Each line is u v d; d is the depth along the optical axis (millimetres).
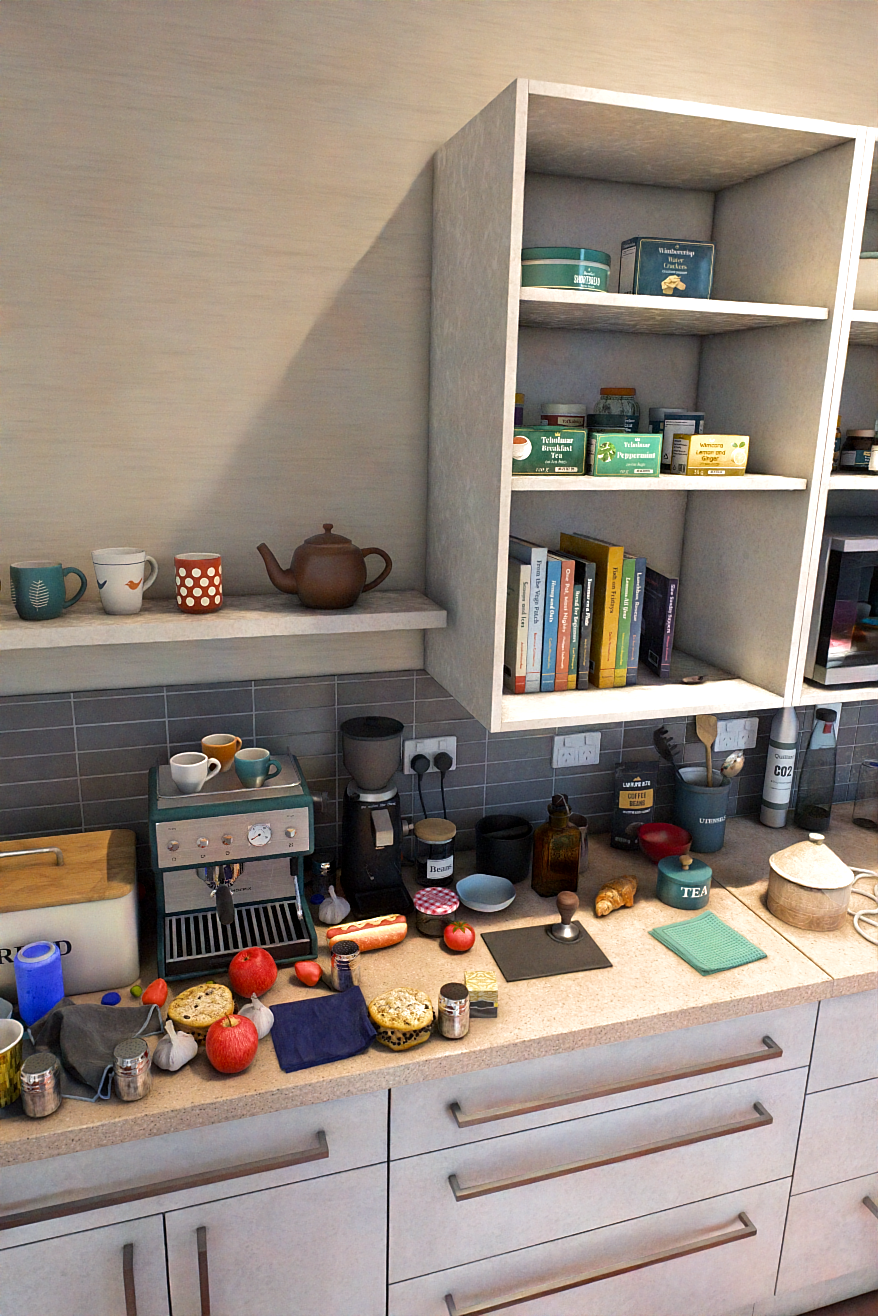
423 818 1931
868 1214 1794
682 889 1753
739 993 1510
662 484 1473
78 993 1465
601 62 1649
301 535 1706
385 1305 1474
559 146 1484
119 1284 1310
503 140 1292
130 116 1451
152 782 1541
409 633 1822
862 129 1406
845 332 1489
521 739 1954
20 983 1359
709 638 1861
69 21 1395
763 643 1694
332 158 1556
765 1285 1754
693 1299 1700
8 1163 1181
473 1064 1369
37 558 1578
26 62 1392
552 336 1735
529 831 1886
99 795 1710
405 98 1566
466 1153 1442
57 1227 1255
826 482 1553
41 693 1638
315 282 1599
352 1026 1392
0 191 1425
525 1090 1446
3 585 1573
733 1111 1602
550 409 1644
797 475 1579
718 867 1936
